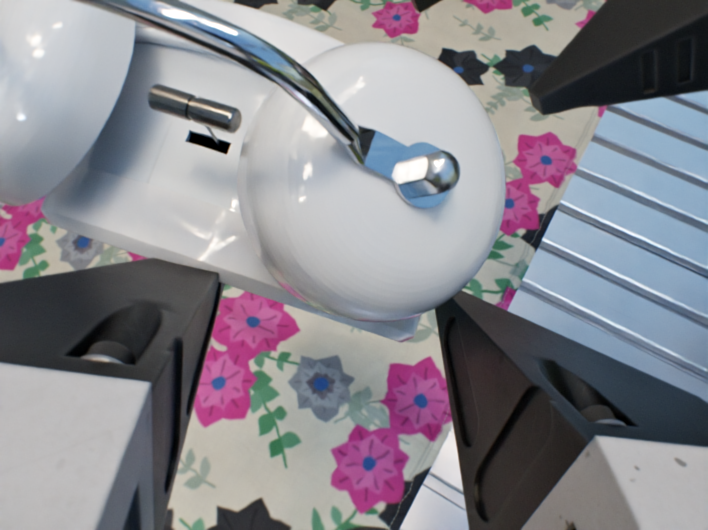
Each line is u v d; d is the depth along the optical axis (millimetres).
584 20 525
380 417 361
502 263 416
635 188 441
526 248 421
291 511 347
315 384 371
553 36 518
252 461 361
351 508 346
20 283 72
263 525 344
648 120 473
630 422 67
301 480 355
